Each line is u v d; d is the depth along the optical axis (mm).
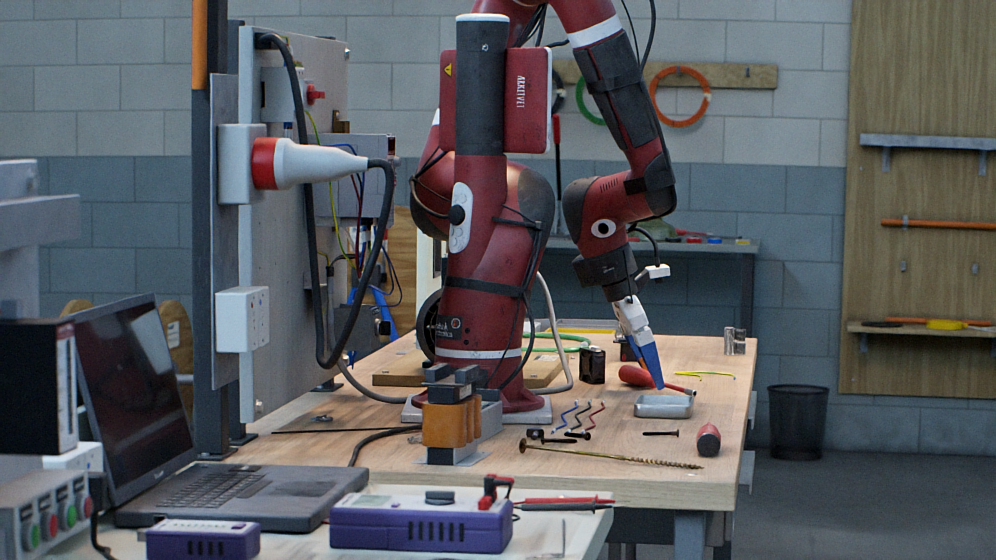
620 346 3889
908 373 8433
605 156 8347
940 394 8442
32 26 8391
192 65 2577
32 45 8408
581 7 3162
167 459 2435
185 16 8339
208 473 2473
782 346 8465
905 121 8210
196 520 2127
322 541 2199
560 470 2675
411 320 7928
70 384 1782
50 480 1910
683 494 2628
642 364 3522
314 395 3341
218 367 2664
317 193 3058
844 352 8434
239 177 2601
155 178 8498
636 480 2629
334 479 2449
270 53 2816
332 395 3344
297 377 3083
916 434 8504
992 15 8090
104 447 2232
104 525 2258
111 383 2296
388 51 8314
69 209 1888
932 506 7342
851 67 8178
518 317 3105
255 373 2830
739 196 8343
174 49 8372
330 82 3203
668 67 8168
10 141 8506
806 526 6922
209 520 2230
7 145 8510
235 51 2727
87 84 8429
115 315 2354
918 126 8210
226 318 2631
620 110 3230
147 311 2471
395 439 2901
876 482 7808
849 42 8174
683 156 8324
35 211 1798
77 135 8480
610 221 3338
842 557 6440
